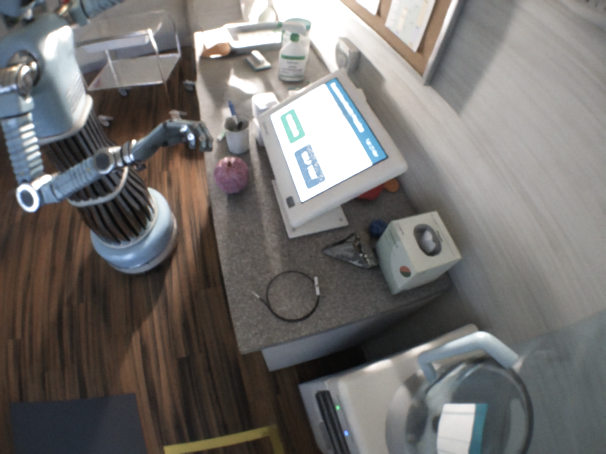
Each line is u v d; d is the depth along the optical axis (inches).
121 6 81.92
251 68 39.65
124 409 43.77
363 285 24.41
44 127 26.99
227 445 43.70
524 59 13.22
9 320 47.02
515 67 14.06
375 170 17.67
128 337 51.06
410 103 25.60
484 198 19.83
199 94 35.47
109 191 39.96
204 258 61.68
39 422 37.95
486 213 19.94
